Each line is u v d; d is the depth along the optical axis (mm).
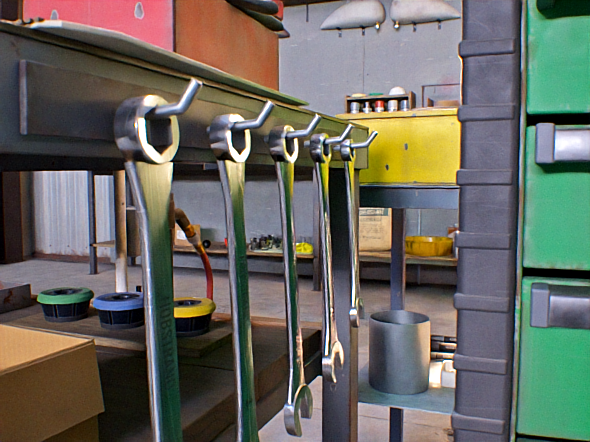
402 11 4141
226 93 520
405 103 4227
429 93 4272
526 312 411
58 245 5782
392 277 1647
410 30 4289
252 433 491
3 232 5545
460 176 410
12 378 436
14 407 434
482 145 405
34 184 5849
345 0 4455
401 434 1680
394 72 4356
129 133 353
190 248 4506
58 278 4668
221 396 678
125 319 919
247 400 484
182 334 874
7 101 303
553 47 392
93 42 355
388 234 4097
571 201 395
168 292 384
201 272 4945
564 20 387
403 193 1117
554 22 390
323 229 676
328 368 673
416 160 1099
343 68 4500
